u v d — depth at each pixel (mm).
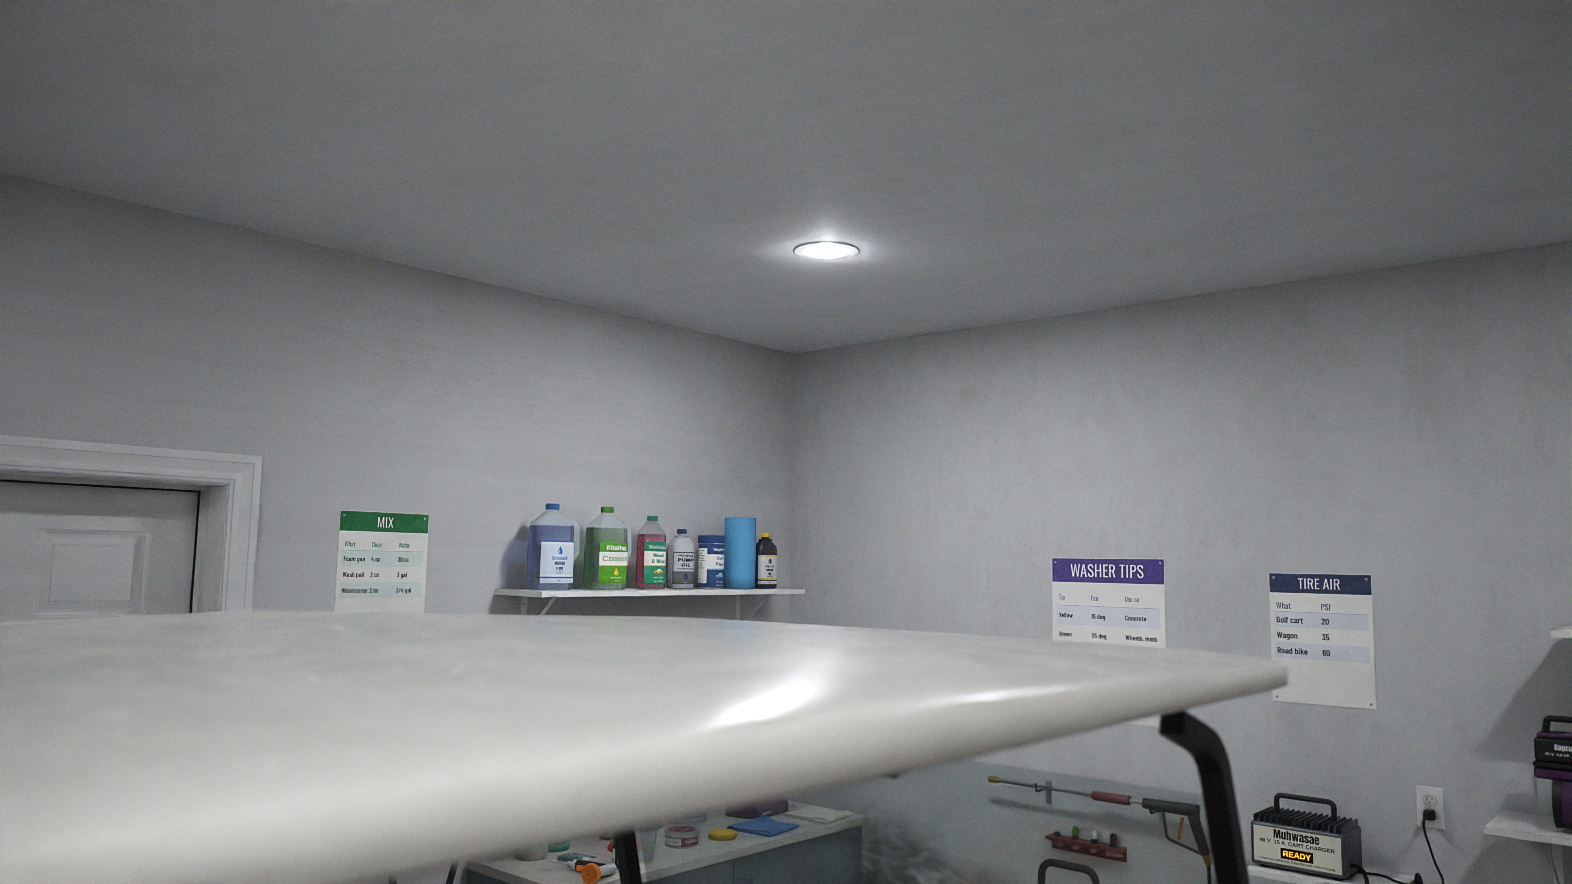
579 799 499
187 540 3221
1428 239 3151
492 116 2390
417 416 3616
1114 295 3859
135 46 2088
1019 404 4252
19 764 451
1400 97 2216
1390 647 3349
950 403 4457
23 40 2071
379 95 2291
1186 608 3762
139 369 3009
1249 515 3655
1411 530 3341
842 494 4774
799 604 4874
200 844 386
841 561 4744
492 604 3783
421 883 3530
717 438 4633
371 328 3515
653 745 541
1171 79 2152
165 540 3177
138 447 2979
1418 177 2660
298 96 2303
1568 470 3101
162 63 2159
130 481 3069
